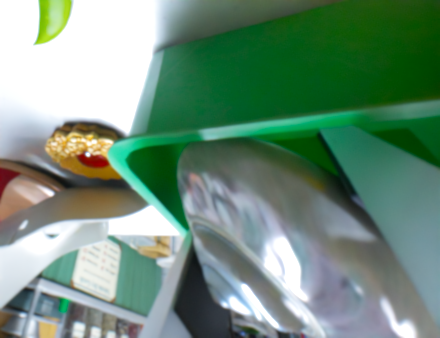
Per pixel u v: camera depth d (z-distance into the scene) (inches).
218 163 2.58
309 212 2.01
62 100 5.75
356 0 3.05
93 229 9.37
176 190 4.23
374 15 2.73
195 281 2.84
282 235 2.06
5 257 8.33
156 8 3.83
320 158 4.61
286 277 2.06
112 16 4.05
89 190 6.86
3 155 8.26
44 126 6.63
